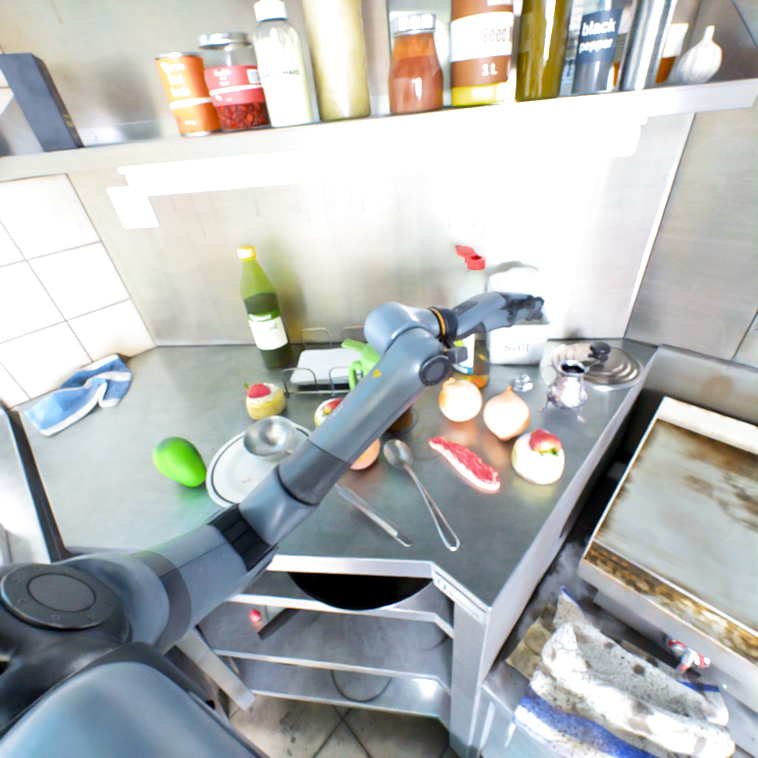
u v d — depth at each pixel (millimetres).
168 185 678
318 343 1011
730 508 689
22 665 163
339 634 874
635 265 805
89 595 219
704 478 744
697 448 804
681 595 594
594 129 563
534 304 554
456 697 744
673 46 529
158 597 266
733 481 733
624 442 1013
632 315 868
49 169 629
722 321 758
